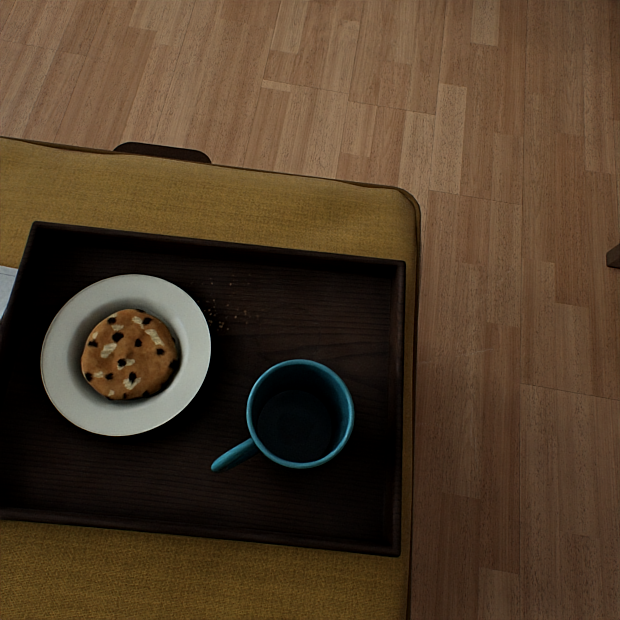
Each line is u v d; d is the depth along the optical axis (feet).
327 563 1.480
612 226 3.558
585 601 2.761
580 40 4.127
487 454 2.995
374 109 3.817
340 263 1.696
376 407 1.608
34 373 1.599
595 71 4.024
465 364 3.175
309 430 1.555
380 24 4.102
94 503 1.480
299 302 1.717
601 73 4.020
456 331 3.247
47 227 1.671
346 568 1.478
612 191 3.655
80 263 1.731
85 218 1.822
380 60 3.978
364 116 3.791
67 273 1.717
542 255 3.458
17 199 1.839
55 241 1.749
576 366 3.202
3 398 1.566
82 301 1.629
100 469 1.512
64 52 3.864
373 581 1.472
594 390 3.155
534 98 3.912
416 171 3.646
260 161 3.619
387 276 1.754
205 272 1.740
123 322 1.610
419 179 3.624
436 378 3.137
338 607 1.448
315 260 1.692
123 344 1.586
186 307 1.638
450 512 2.878
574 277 3.412
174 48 3.927
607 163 3.735
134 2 4.063
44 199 1.842
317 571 1.473
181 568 1.460
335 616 1.448
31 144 1.956
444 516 2.870
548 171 3.692
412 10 4.166
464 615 2.711
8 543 1.466
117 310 1.657
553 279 3.401
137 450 1.534
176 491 1.499
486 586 2.762
